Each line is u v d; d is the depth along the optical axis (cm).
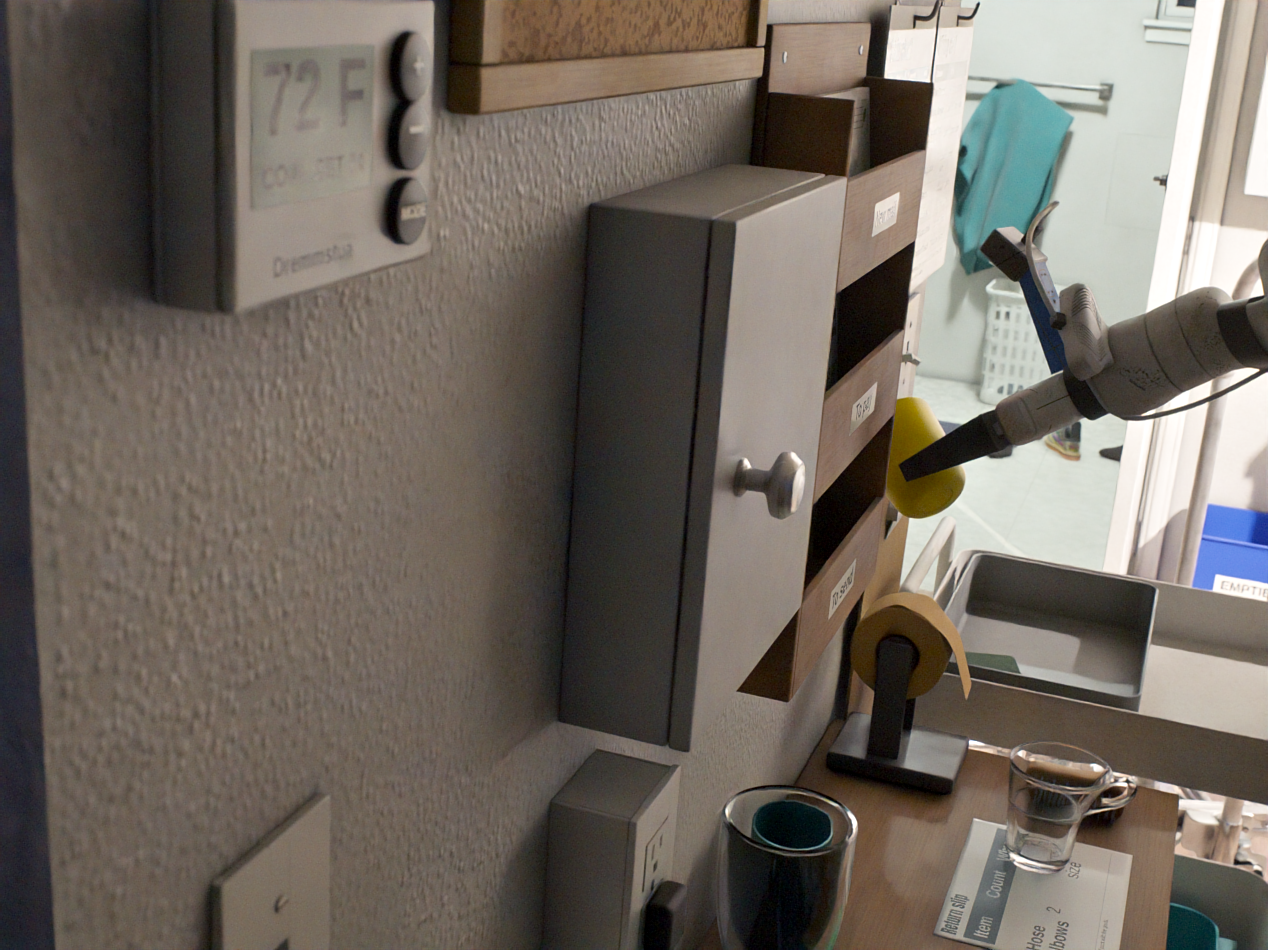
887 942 122.6
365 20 47.4
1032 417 124.3
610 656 80.1
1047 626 190.1
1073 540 477.9
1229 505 390.0
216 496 49.2
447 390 63.4
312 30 44.8
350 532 57.7
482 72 58.3
